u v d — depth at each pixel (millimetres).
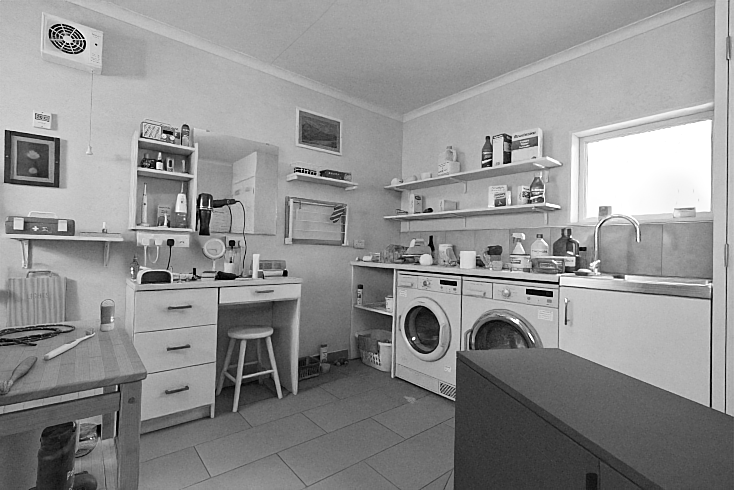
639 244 2038
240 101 2522
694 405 683
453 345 2308
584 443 557
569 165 2342
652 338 1483
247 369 2563
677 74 1935
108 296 2033
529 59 2469
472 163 2942
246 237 2554
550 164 2357
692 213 1901
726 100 1330
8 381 492
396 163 3541
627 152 2230
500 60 2491
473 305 2199
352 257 3184
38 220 1676
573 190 2356
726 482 451
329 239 3022
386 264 2785
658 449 524
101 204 2011
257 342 2444
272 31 2221
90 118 1977
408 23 2110
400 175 3579
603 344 1620
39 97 1841
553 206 2293
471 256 2253
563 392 732
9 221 1613
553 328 1825
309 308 2897
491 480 819
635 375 1524
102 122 2012
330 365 2981
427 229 3305
